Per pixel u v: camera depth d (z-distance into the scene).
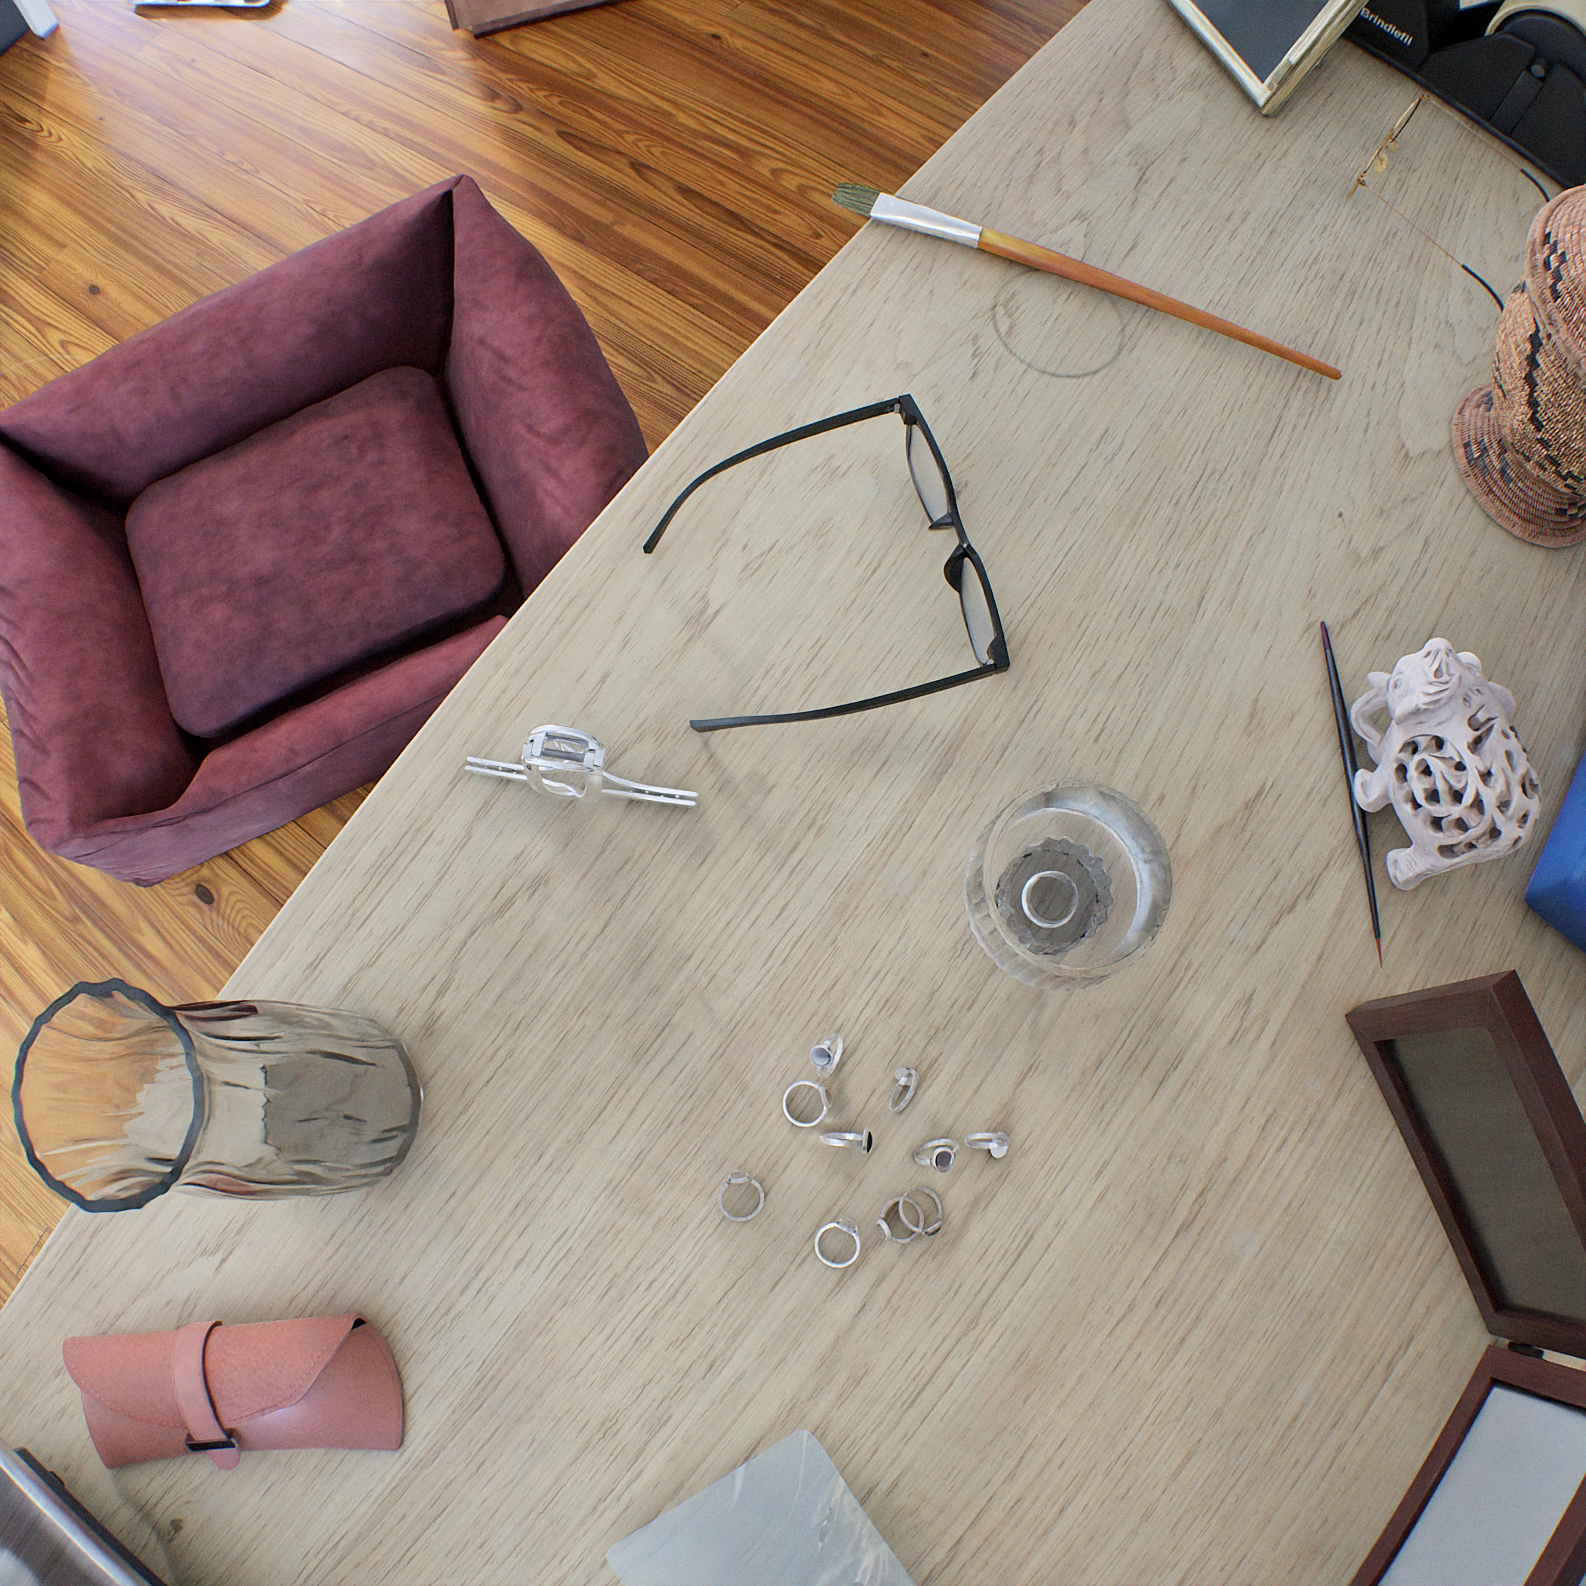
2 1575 0.394
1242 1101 0.507
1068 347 0.598
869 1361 0.480
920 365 0.593
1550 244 0.446
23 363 1.603
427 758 0.541
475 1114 0.503
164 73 1.757
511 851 0.531
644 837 0.533
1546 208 0.455
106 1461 0.454
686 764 0.541
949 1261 0.490
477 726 0.545
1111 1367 0.479
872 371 0.592
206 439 1.430
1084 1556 0.458
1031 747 0.545
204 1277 0.482
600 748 0.489
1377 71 0.664
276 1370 0.436
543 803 0.536
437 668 1.331
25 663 1.251
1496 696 0.472
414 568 1.357
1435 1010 0.437
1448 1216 0.483
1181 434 0.587
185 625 1.342
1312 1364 0.478
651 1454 0.469
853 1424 0.473
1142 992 0.519
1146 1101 0.507
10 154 1.720
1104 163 0.632
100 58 1.775
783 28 1.762
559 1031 0.512
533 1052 0.510
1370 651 0.559
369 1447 0.461
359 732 1.319
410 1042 0.510
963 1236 0.493
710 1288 0.487
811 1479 0.467
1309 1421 0.471
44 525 1.316
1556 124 0.608
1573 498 0.555
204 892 1.409
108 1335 0.454
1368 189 0.635
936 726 0.547
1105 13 0.666
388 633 1.360
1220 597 0.565
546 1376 0.476
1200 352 0.600
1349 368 0.601
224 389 1.386
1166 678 0.554
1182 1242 0.492
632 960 0.520
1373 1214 0.494
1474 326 0.612
